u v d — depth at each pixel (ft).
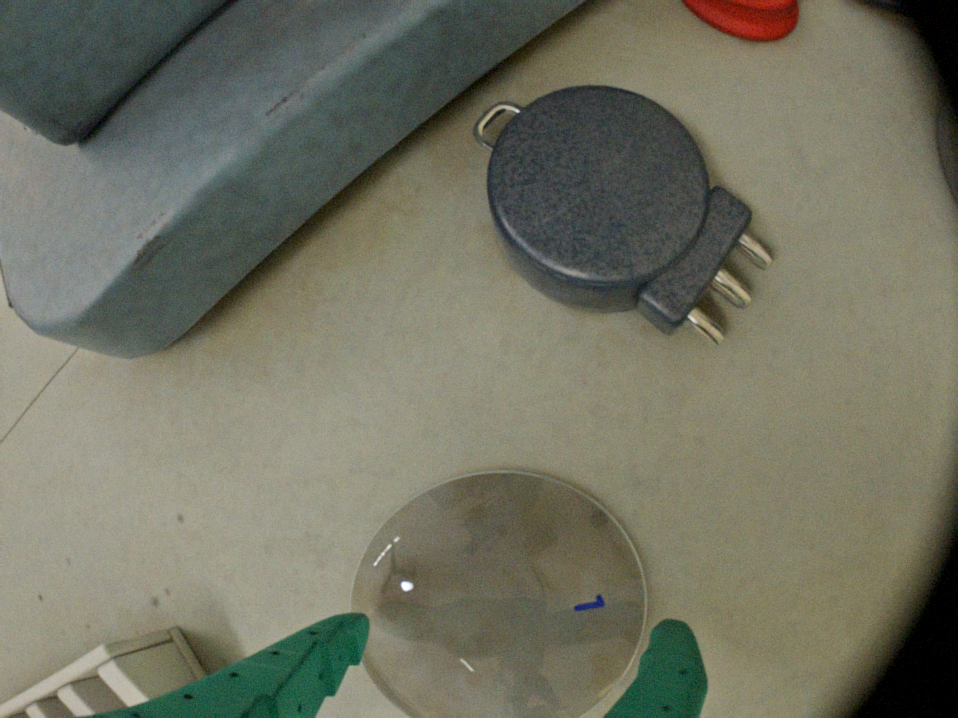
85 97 0.374
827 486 0.279
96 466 0.502
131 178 0.378
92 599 0.469
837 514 0.270
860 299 0.296
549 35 0.441
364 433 0.414
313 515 0.412
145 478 0.476
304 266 0.468
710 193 0.315
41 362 0.570
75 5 0.307
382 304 0.435
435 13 0.334
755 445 0.310
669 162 0.324
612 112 0.346
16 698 0.362
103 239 0.373
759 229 0.340
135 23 0.351
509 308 0.398
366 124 0.388
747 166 0.353
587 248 0.332
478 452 0.381
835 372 0.295
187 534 0.447
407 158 0.459
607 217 0.331
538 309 0.391
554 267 0.338
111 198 0.382
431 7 0.331
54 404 0.546
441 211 0.436
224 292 0.446
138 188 0.372
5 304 0.629
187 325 0.447
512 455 0.372
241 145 0.347
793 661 0.251
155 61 0.394
